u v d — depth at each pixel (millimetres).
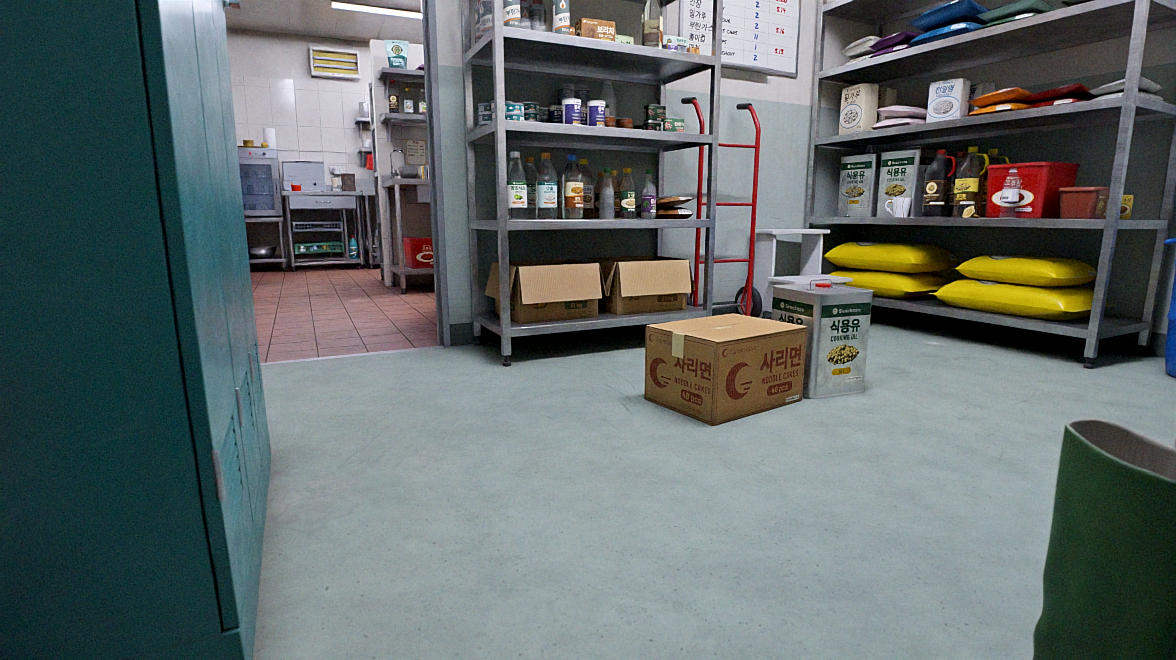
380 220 4836
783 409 1758
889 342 2677
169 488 630
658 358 1780
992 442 1487
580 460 1398
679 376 1710
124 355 591
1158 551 493
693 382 1663
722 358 1594
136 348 595
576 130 2229
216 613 674
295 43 6374
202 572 659
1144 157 2367
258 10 5575
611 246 2910
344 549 1021
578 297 2389
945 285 3029
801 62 3232
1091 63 2500
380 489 1249
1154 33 2293
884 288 3026
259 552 966
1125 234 2453
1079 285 2626
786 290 1919
